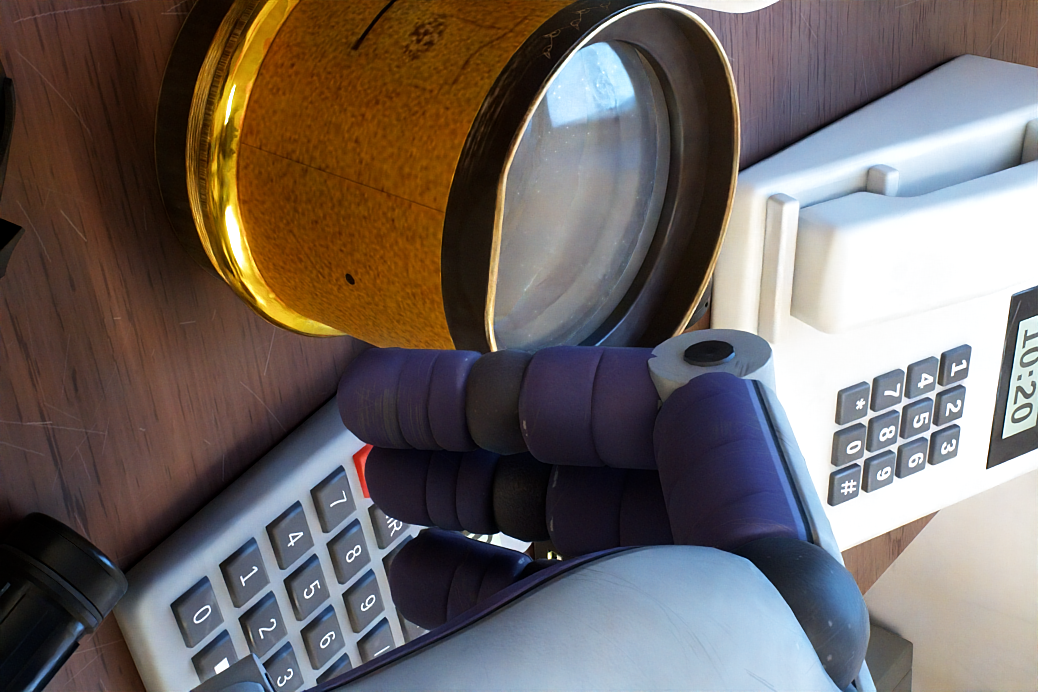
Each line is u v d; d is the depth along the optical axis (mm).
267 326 470
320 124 384
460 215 360
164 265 434
